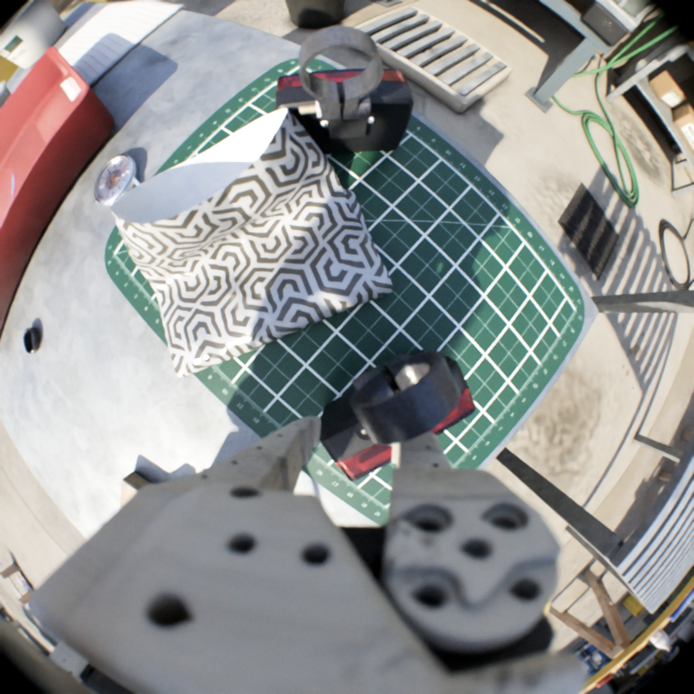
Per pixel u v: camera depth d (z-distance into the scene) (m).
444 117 0.726
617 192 0.733
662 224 0.742
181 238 0.104
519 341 0.152
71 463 0.160
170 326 0.142
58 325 0.152
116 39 0.124
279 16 0.675
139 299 0.149
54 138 0.093
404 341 0.152
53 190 0.124
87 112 0.100
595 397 0.798
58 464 0.160
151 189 0.116
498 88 0.711
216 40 0.136
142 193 0.112
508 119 0.723
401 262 0.149
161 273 0.138
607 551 0.214
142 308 0.149
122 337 0.153
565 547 0.855
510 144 0.731
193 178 0.130
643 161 0.720
